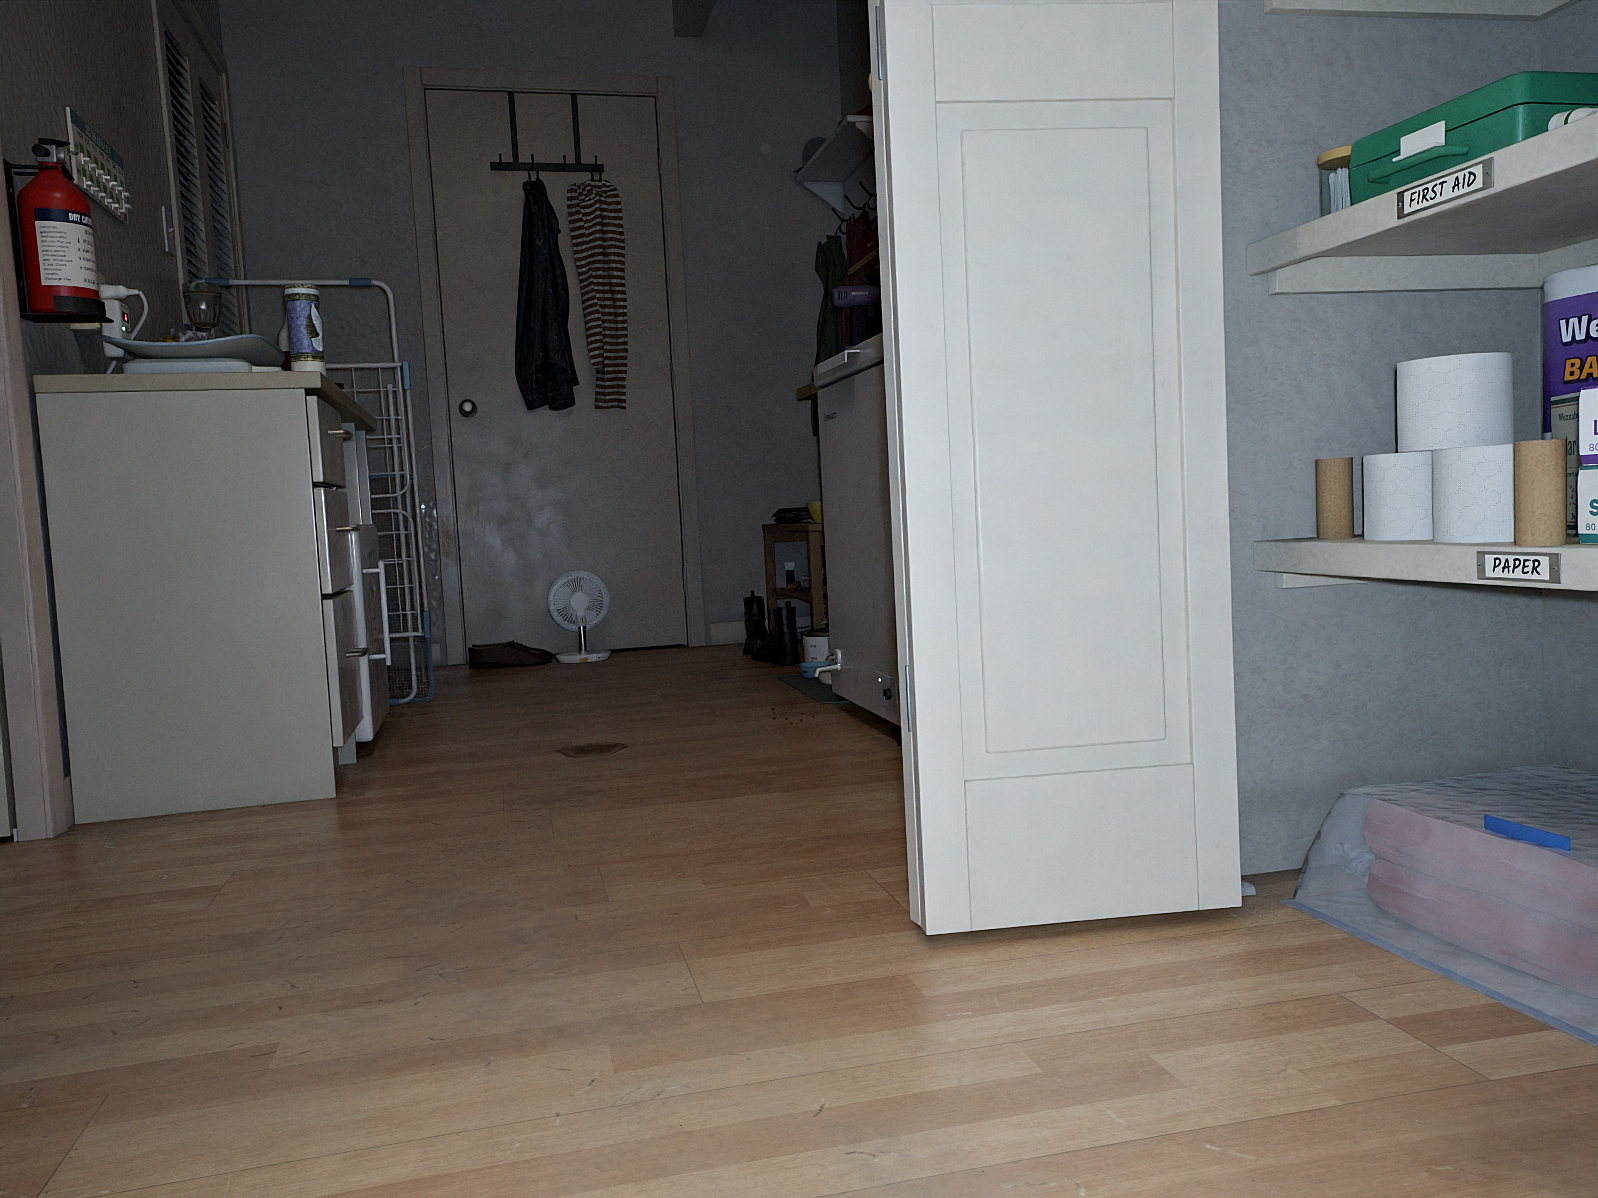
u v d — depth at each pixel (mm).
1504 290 1693
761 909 1600
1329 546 1475
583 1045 1219
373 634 2922
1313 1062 1111
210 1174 1019
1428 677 1697
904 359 1384
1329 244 1443
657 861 1847
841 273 4699
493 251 4568
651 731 2961
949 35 1371
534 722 3185
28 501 2201
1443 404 1360
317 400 2378
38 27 2487
